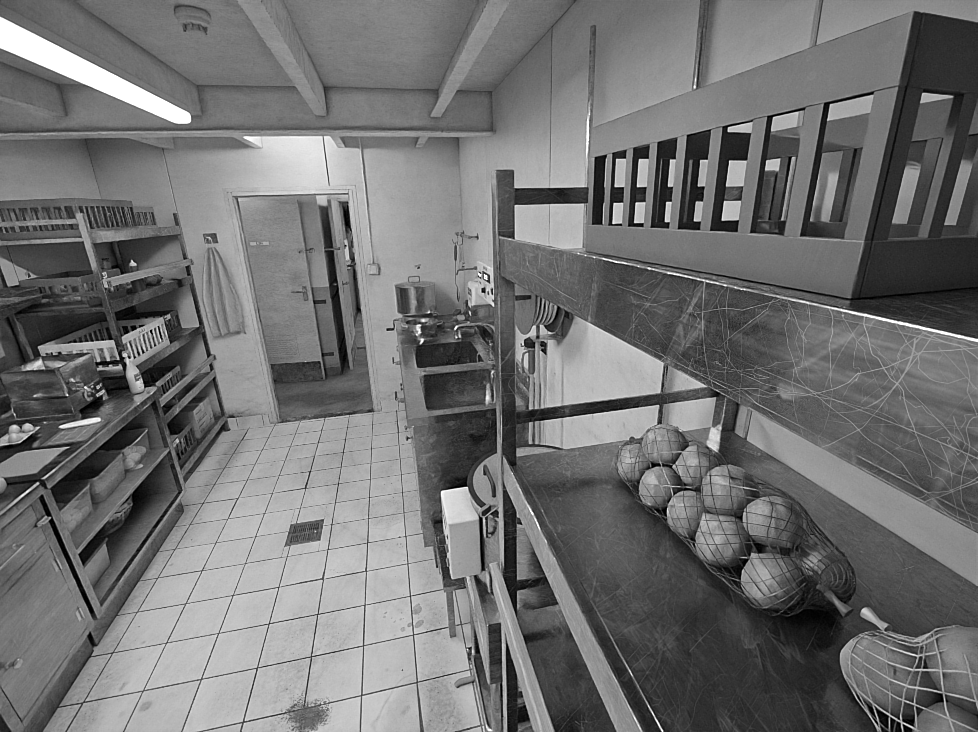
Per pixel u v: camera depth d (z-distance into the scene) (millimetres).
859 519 633
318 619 2039
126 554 2208
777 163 741
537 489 728
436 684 1742
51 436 1967
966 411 130
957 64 260
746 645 456
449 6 1413
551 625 927
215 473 3233
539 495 713
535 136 1863
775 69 329
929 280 311
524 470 782
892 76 256
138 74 1594
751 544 536
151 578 2285
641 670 436
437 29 1593
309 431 3837
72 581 1754
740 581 536
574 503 691
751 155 360
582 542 609
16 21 1019
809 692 408
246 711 1652
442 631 1968
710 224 414
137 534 2350
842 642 454
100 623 1949
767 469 763
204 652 1885
